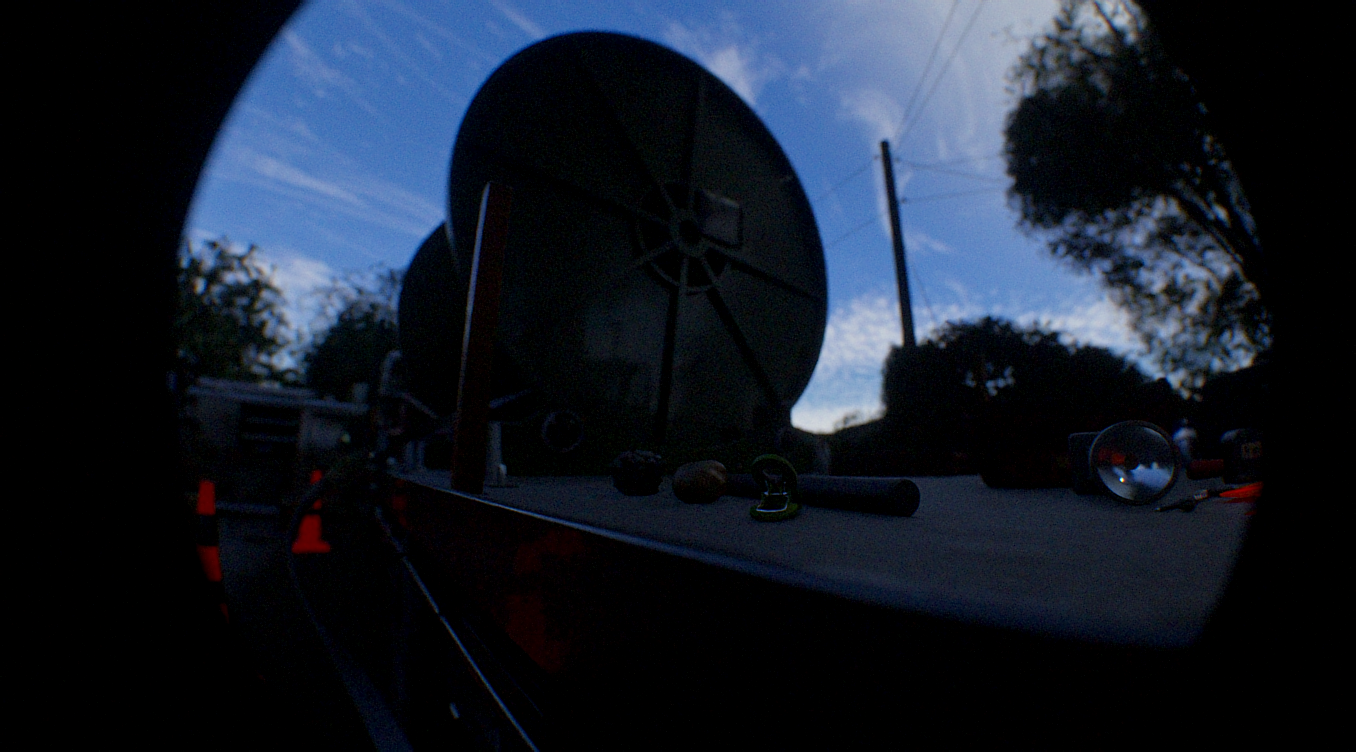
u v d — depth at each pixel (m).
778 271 3.044
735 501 0.729
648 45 2.616
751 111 3.037
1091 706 0.099
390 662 1.764
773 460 0.478
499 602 0.454
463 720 0.835
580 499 0.769
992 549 0.276
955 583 0.200
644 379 2.286
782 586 0.182
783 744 0.169
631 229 2.377
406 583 1.482
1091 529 0.326
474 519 0.564
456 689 0.886
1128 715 0.091
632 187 2.423
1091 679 0.101
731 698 0.194
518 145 2.061
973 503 0.620
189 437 5.932
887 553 0.280
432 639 1.303
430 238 3.616
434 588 1.336
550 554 0.363
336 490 7.323
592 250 2.220
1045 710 0.107
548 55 2.222
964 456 2.244
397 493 1.363
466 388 0.861
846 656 0.156
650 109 2.582
